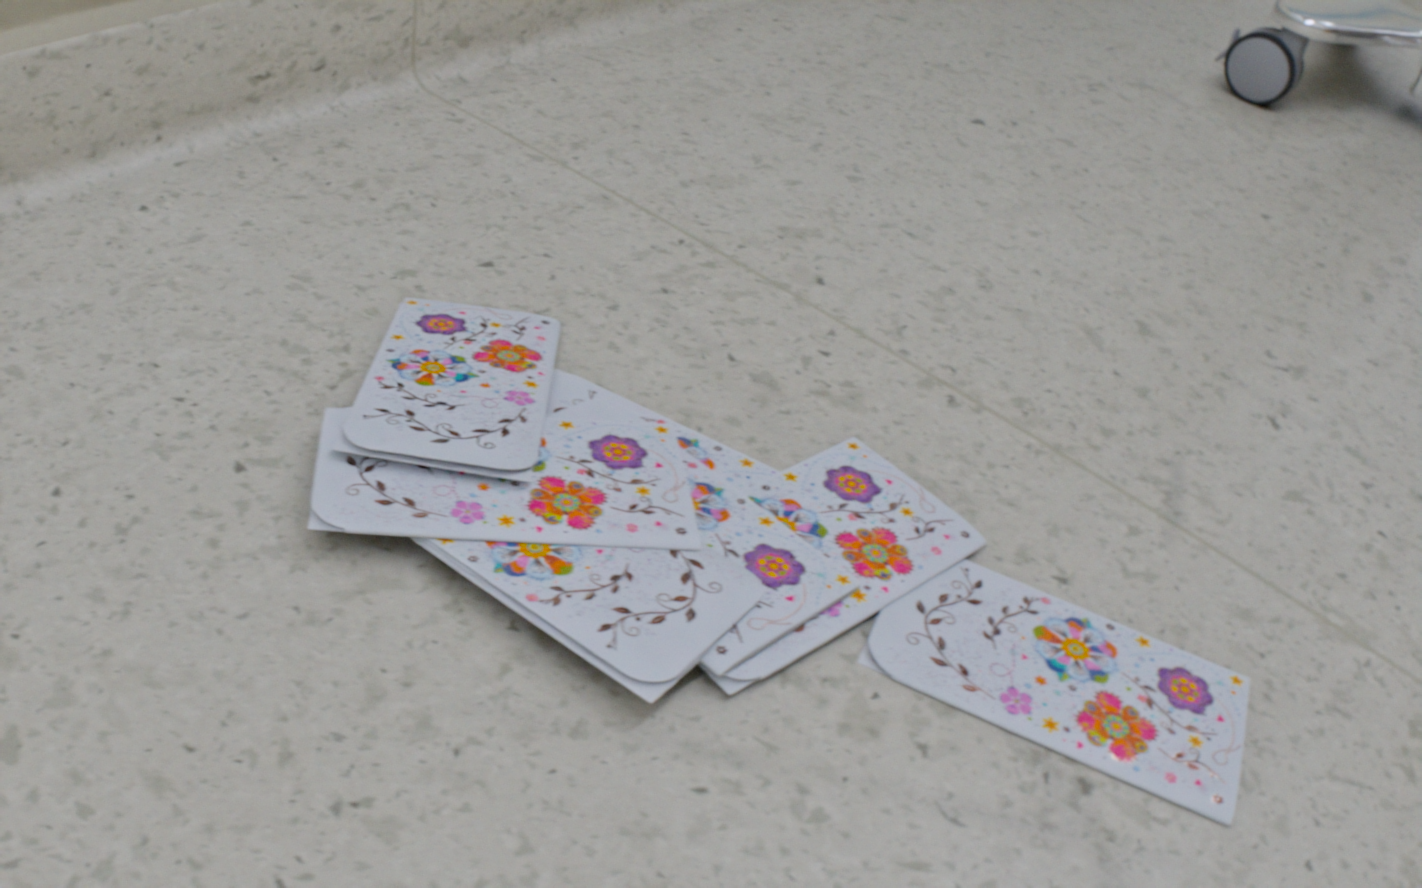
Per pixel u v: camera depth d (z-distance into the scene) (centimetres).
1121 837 43.1
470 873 42.9
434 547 54.7
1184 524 58.1
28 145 81.6
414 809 45.2
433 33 98.9
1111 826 43.5
